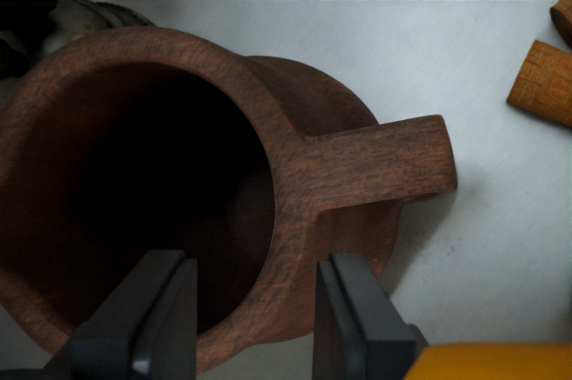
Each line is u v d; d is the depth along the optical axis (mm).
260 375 362
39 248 212
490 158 324
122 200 262
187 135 300
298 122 181
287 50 351
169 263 85
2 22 295
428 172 166
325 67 345
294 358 356
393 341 60
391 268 340
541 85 288
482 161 325
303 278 185
